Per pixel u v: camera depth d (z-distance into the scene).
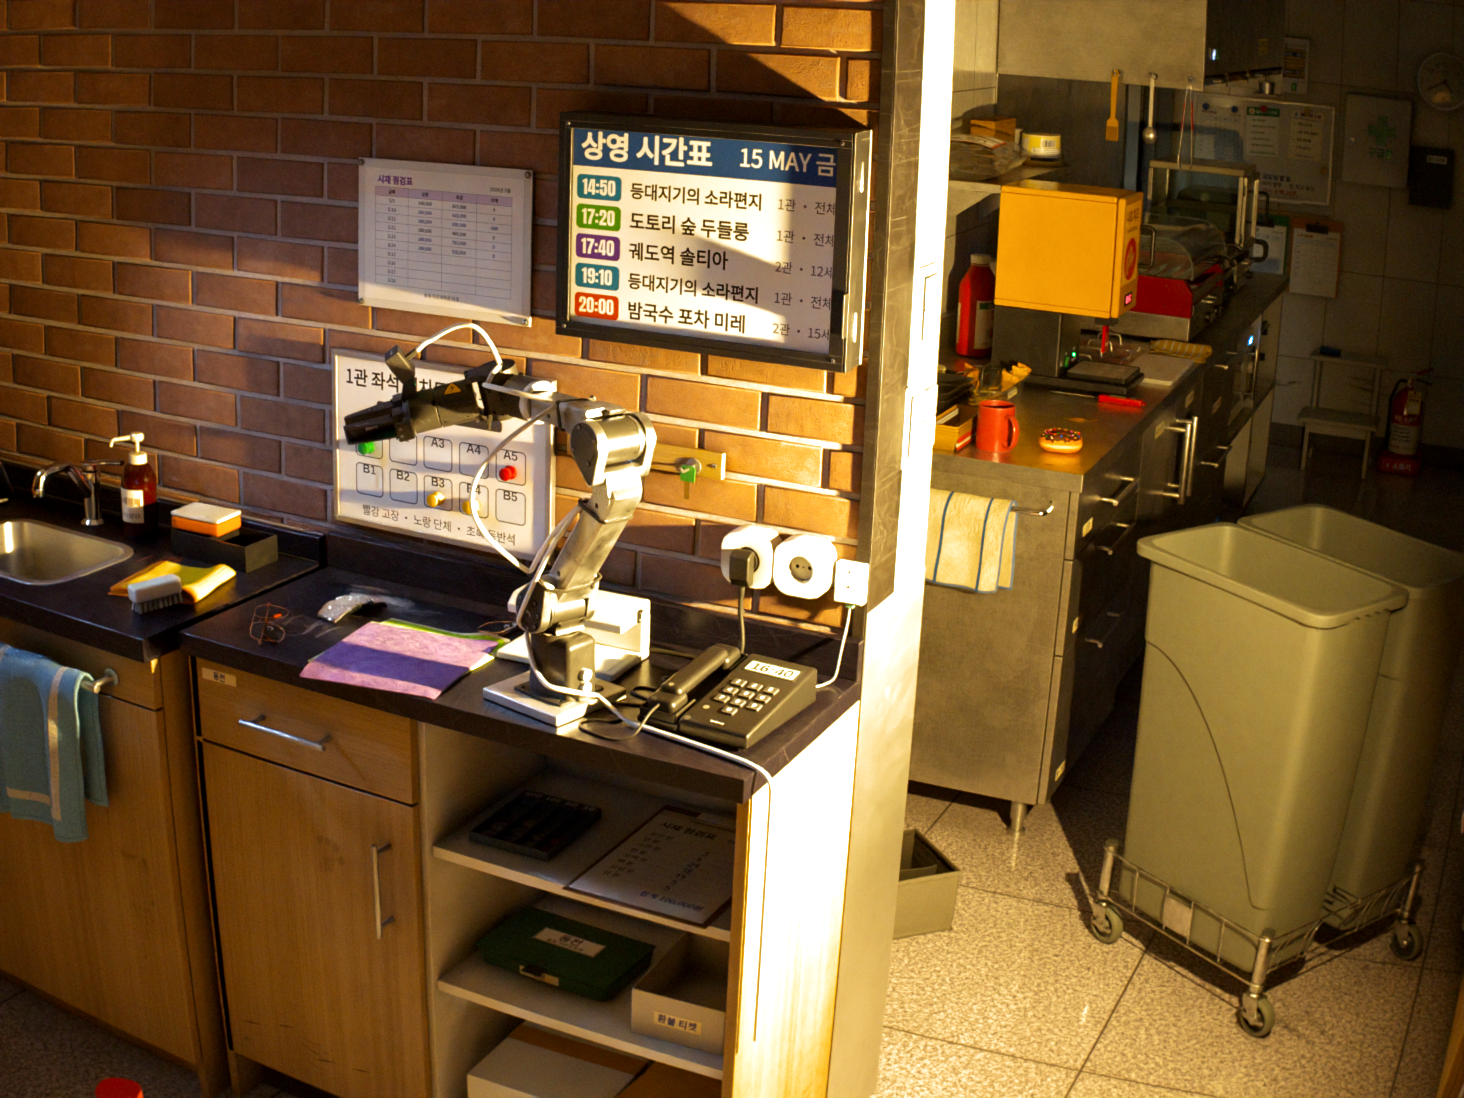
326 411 2.953
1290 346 7.441
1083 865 3.829
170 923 2.753
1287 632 2.988
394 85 2.768
